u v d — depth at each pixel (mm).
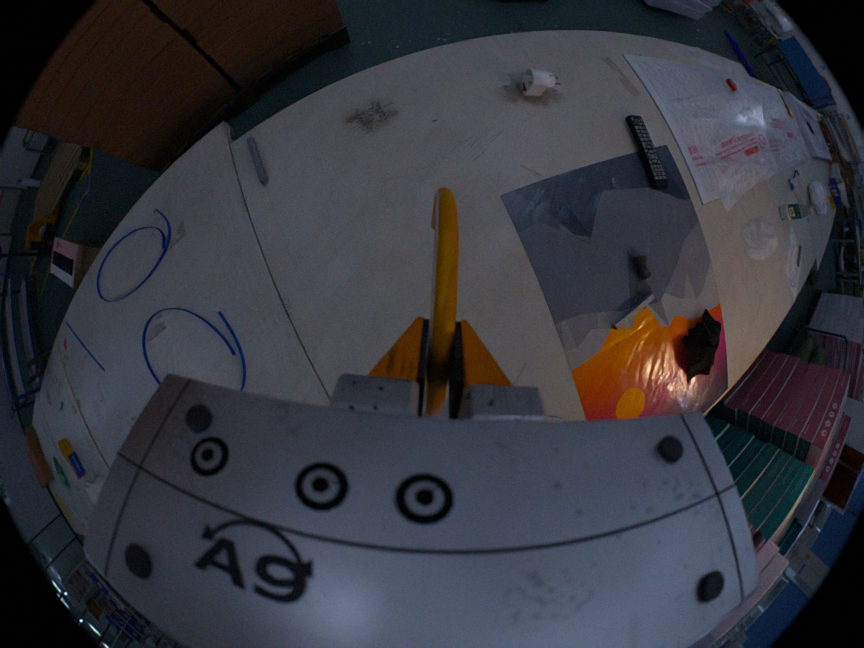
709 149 544
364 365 592
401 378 76
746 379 930
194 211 538
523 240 576
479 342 92
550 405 617
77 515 641
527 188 565
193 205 536
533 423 52
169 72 551
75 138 323
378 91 529
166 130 827
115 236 524
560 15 1124
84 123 322
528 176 563
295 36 884
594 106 545
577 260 584
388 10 1102
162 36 348
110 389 573
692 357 583
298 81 1148
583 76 534
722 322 618
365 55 1147
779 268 615
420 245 571
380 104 533
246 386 588
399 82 528
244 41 712
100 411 579
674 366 621
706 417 1009
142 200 520
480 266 580
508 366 603
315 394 595
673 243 588
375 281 576
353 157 546
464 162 556
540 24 1138
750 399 813
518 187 565
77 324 539
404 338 91
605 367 612
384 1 1088
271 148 533
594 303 595
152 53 383
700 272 599
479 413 63
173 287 555
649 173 555
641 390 624
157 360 572
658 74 523
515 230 574
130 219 523
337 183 551
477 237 573
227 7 462
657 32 1118
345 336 585
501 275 583
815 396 447
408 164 552
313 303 575
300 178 546
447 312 92
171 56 487
